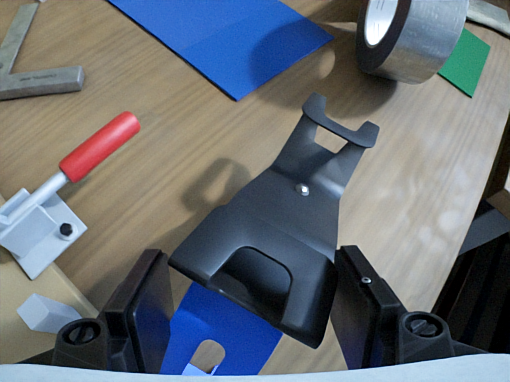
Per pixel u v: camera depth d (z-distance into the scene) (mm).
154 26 310
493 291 944
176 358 112
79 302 172
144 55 294
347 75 320
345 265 100
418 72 267
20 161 229
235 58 303
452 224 261
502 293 892
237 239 104
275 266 121
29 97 256
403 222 254
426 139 299
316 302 96
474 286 909
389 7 310
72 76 256
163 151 251
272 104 287
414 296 228
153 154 249
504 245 951
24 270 172
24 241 166
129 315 77
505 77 381
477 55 383
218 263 96
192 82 286
